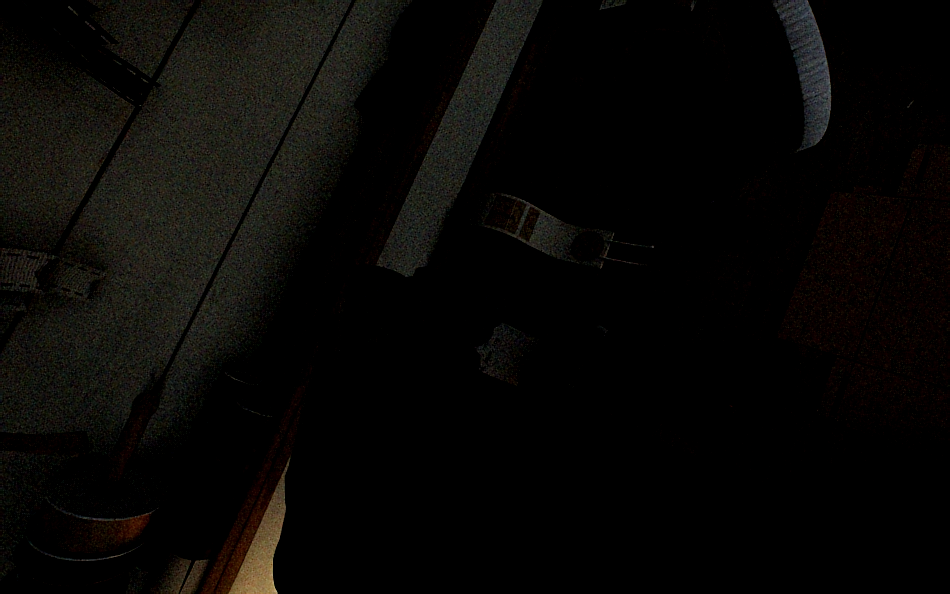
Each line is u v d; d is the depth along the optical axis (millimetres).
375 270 96
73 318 334
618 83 577
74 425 350
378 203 403
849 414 380
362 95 475
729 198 502
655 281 517
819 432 388
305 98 433
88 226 329
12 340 312
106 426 366
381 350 63
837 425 383
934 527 333
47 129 301
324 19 429
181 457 418
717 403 356
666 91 568
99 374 354
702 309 477
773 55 414
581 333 547
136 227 351
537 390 553
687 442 441
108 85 285
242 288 427
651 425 465
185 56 350
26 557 302
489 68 654
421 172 598
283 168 431
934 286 378
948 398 351
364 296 87
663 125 583
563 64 730
